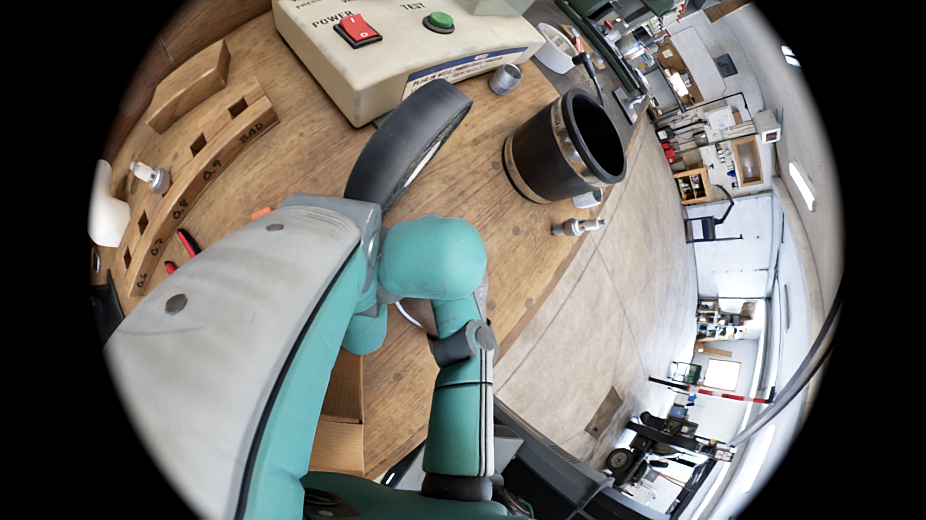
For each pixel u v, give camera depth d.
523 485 0.351
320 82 0.146
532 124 0.198
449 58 0.155
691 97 2.292
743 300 3.253
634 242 2.137
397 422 0.178
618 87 0.471
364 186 0.104
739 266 3.112
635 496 2.459
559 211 0.285
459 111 0.104
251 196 0.135
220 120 0.093
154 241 0.060
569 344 1.550
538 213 0.267
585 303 1.648
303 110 0.155
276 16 0.091
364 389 0.170
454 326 0.075
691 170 3.085
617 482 1.637
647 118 3.193
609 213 1.895
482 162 0.237
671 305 2.939
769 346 1.608
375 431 0.167
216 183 0.115
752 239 2.481
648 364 2.434
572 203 0.299
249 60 0.113
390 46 0.126
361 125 0.169
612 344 1.859
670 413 4.030
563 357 1.519
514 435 0.465
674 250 3.084
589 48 0.416
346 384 0.105
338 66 0.111
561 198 0.236
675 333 3.216
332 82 0.132
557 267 0.277
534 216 0.264
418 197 0.204
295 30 0.098
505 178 0.249
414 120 0.093
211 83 0.081
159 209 0.061
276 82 0.137
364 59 0.118
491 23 0.176
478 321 0.079
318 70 0.131
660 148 3.315
